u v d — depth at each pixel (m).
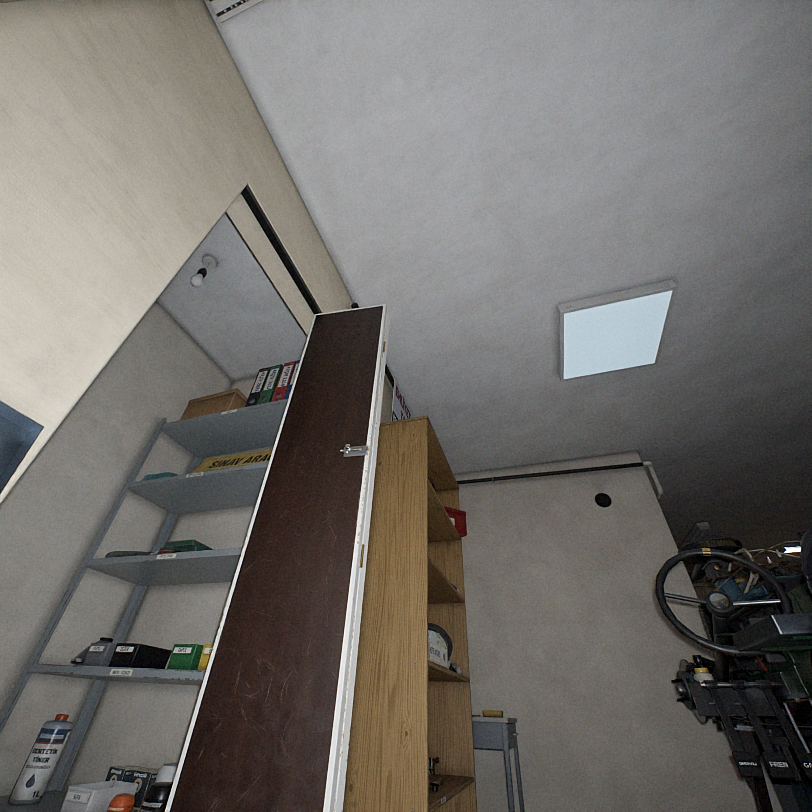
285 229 1.566
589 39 1.314
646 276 2.016
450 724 1.989
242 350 2.543
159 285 0.907
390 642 1.513
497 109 1.484
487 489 3.520
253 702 0.816
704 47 1.313
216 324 2.378
